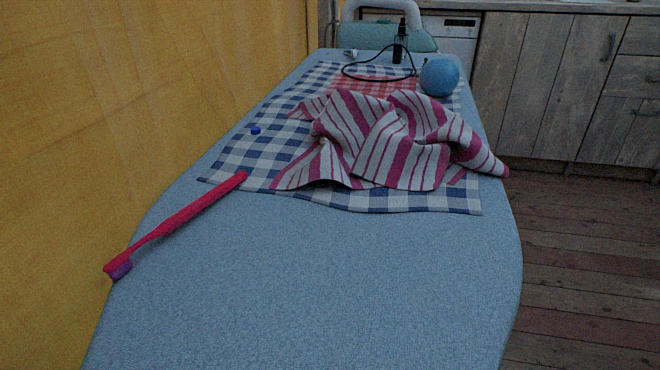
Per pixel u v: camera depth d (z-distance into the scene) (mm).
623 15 1702
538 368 1169
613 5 1673
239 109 837
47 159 393
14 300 374
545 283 1468
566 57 1817
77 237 442
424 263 319
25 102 365
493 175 444
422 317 272
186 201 394
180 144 636
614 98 1873
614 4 1702
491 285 298
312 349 250
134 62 506
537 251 1624
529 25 1775
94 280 475
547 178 2143
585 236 1712
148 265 315
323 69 823
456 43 1922
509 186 2069
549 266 1547
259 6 894
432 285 298
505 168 442
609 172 2137
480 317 272
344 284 298
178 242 339
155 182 568
